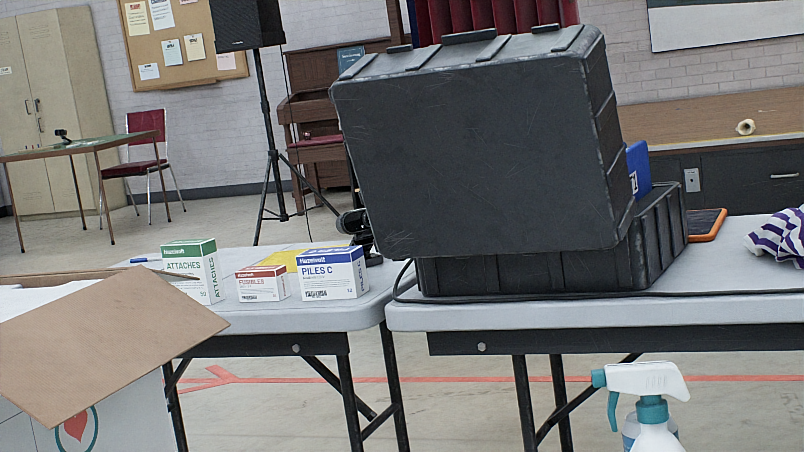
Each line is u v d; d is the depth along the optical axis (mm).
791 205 5573
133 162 9135
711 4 7787
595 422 3270
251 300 2101
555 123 1586
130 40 9798
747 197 5650
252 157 9572
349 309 1952
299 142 8002
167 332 1439
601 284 1790
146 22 9690
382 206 1768
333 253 2004
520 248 1706
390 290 2042
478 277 1881
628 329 1776
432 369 4004
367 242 2260
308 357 2353
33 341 1302
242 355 2098
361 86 1679
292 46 9188
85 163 9729
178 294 1532
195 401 4045
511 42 1637
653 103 8016
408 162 1711
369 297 2001
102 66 9992
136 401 1534
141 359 1363
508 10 6264
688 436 3068
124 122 10028
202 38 9501
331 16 8989
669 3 7899
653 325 1724
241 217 8408
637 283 1765
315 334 2026
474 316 1841
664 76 8042
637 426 1329
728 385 3409
